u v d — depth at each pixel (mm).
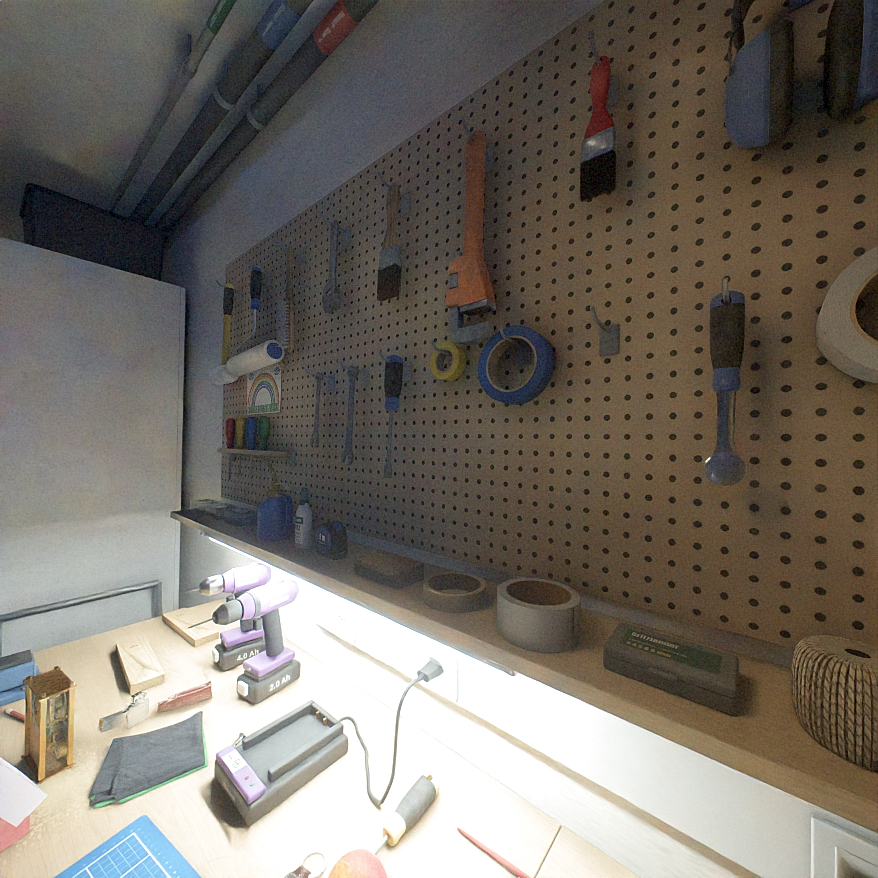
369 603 576
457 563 688
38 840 518
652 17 474
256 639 956
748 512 406
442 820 554
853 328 318
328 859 500
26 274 1206
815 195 377
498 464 604
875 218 351
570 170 537
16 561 1193
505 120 607
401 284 753
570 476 530
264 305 1124
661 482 458
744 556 407
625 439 485
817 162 377
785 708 338
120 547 1388
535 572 560
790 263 388
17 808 515
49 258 1245
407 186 747
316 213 954
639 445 474
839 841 356
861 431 355
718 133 428
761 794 398
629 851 500
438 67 739
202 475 1496
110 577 1367
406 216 747
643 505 470
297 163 1073
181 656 958
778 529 390
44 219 1302
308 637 995
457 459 656
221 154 1193
